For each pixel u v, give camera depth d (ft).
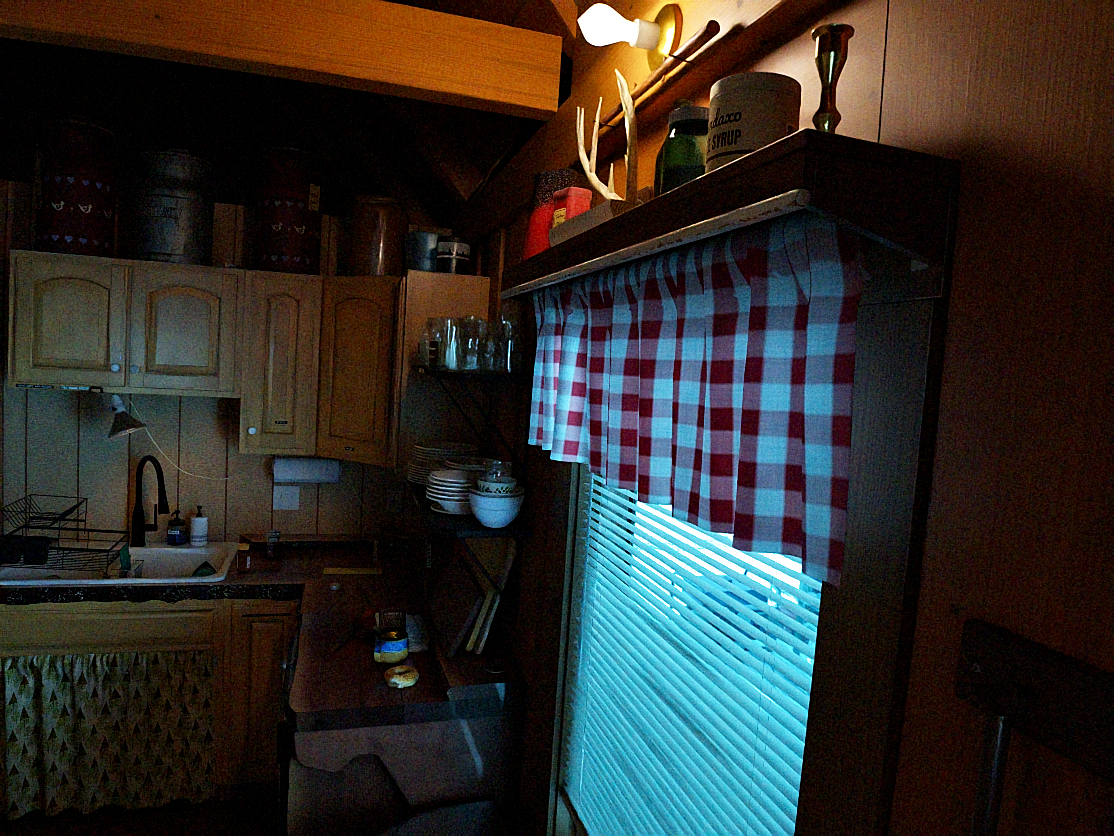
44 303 8.597
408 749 6.038
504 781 6.335
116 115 16.492
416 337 8.395
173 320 9.064
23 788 8.075
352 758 6.026
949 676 2.039
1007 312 1.911
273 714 8.916
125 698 8.432
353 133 13.547
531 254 4.903
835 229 2.164
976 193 2.018
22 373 8.586
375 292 9.118
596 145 4.573
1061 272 1.763
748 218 2.162
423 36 5.415
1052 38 1.795
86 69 16.209
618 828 4.532
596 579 5.062
